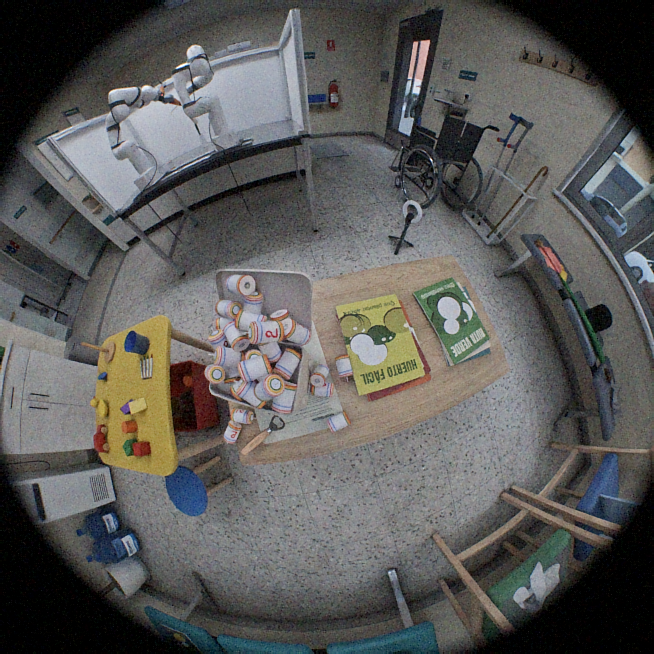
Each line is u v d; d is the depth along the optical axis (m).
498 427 0.723
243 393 0.288
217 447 0.752
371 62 1.213
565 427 0.605
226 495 0.638
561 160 0.402
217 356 0.301
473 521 0.499
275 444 0.417
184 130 0.685
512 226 1.055
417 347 0.500
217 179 1.424
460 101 0.827
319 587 0.381
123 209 0.547
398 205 1.456
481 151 1.011
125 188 0.568
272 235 1.319
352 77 1.475
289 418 0.446
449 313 0.532
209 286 1.155
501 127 0.677
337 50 1.012
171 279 1.215
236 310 0.345
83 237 1.219
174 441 0.366
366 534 0.554
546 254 0.681
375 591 0.349
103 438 0.299
